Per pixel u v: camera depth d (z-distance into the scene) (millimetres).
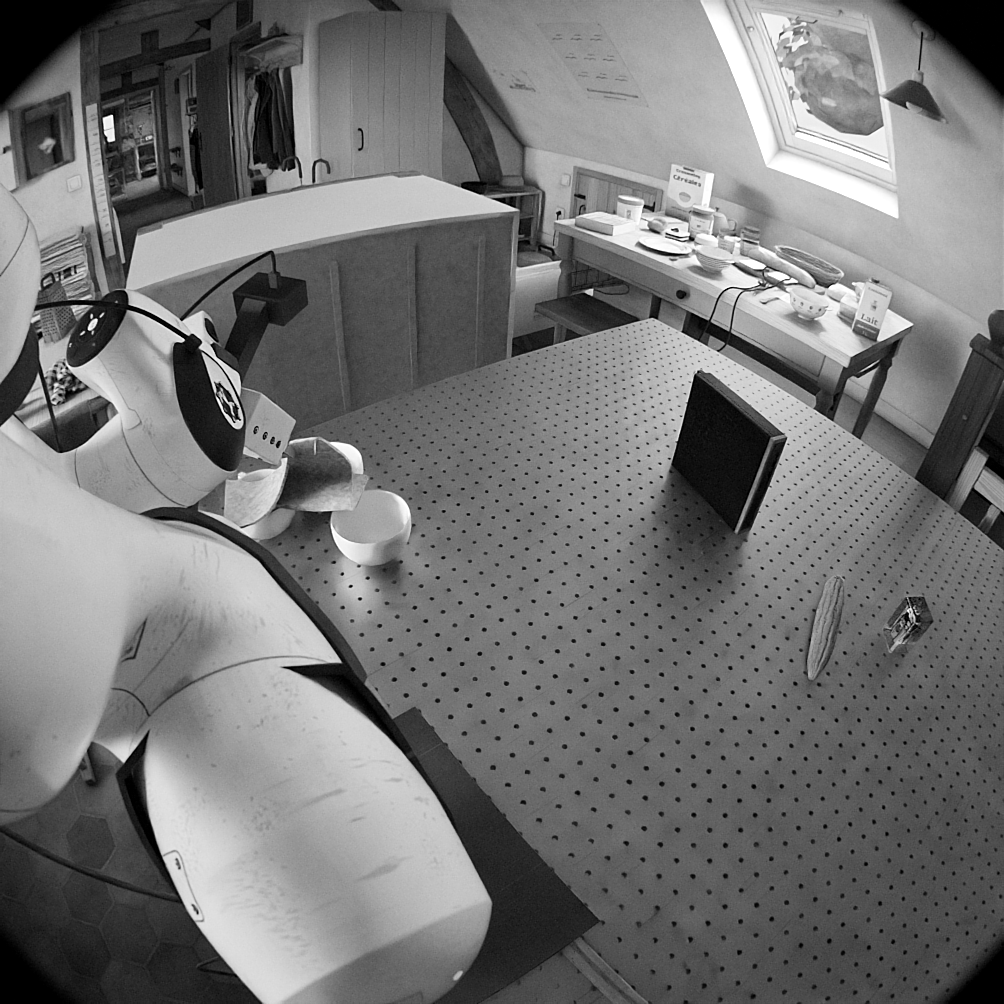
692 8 1512
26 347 228
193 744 163
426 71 2618
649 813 540
